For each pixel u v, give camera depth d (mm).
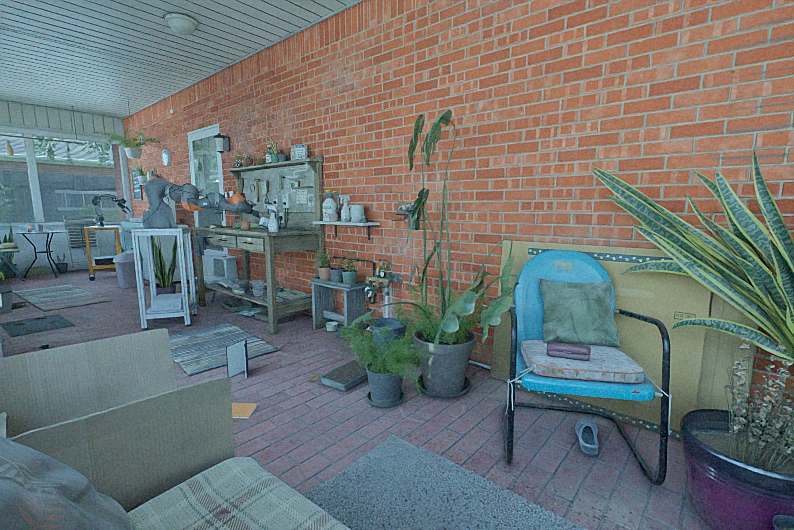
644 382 1488
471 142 2529
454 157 2625
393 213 3042
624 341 1987
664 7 1803
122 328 3476
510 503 1414
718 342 1772
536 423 1961
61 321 3664
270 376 2496
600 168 2056
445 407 2116
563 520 1338
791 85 1568
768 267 1518
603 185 2056
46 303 4342
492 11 2335
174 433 806
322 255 3639
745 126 1671
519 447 1764
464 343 2158
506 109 2351
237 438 1823
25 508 337
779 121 1603
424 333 2437
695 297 1808
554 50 2134
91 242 6748
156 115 5946
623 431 1842
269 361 2742
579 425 1837
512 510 1385
